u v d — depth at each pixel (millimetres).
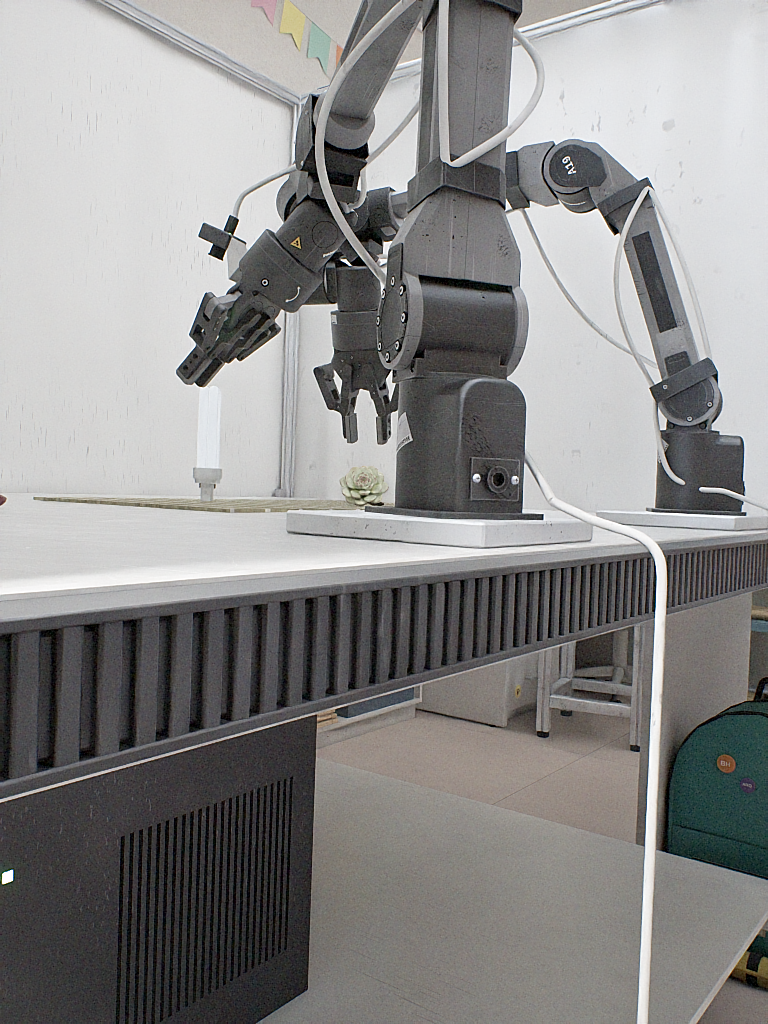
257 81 1791
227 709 283
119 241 1574
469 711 3106
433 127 553
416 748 2772
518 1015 979
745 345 1389
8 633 218
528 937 1150
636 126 1495
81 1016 768
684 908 1247
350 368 1148
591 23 1523
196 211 1716
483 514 533
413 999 1002
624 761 2715
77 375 1527
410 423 564
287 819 970
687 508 948
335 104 793
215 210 1757
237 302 881
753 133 1381
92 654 242
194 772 860
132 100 1585
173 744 261
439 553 444
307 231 870
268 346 1889
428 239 551
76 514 732
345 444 1857
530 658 3183
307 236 872
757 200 1377
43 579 275
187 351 1714
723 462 946
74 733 235
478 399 531
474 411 530
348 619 326
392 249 569
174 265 1685
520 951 1115
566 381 1573
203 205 1729
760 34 1375
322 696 316
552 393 1579
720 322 1418
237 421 1838
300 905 994
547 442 1582
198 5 2553
